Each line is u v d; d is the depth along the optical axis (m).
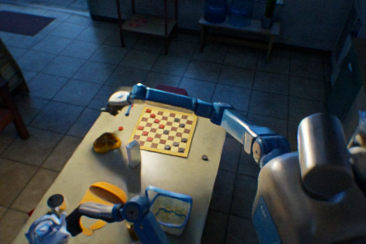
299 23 3.802
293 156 0.995
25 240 1.367
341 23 3.677
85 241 1.372
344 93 2.683
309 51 3.997
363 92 2.258
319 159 0.741
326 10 3.623
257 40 4.079
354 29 3.137
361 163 0.907
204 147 1.795
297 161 0.972
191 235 1.407
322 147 0.763
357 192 0.887
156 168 1.675
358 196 0.878
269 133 1.205
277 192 0.952
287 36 3.950
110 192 1.555
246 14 3.498
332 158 0.732
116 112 1.777
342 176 0.727
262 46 3.818
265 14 3.555
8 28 4.252
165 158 1.727
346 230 0.824
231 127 1.409
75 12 4.671
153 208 1.422
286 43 4.015
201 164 1.704
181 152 1.749
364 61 2.443
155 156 1.736
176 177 1.636
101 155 1.729
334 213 0.842
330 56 3.970
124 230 1.415
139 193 1.559
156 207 1.448
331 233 0.822
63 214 1.303
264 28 3.612
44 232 1.263
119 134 1.850
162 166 1.686
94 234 1.397
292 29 3.874
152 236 1.059
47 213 1.464
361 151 0.902
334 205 0.856
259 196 1.081
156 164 1.695
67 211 1.466
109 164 1.685
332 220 0.832
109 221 1.097
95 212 1.091
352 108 2.414
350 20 3.383
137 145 1.602
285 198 0.919
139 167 1.677
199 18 4.092
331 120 0.829
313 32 3.832
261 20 3.592
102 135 1.777
